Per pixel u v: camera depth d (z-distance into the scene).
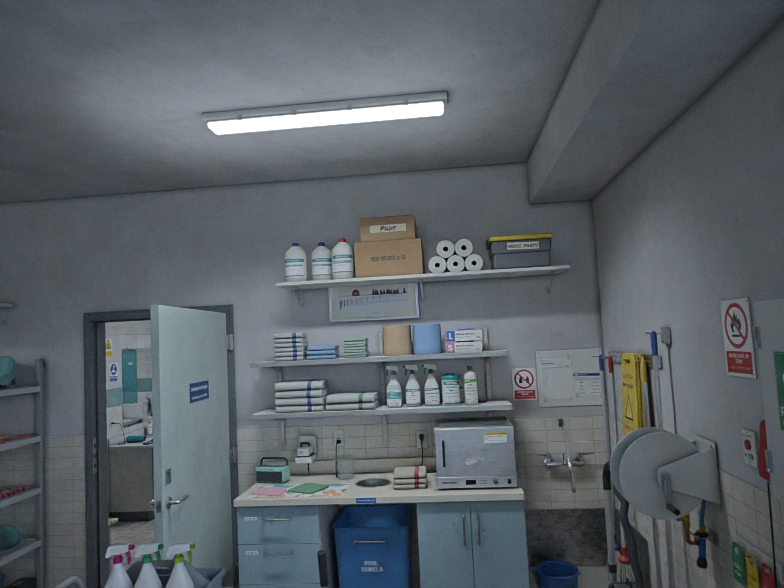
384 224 3.727
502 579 3.213
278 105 2.817
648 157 2.816
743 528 2.081
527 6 2.072
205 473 3.516
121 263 4.208
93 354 4.187
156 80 2.494
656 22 1.667
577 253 3.890
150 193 4.223
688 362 2.485
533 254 3.609
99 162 3.520
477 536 3.242
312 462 3.945
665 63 1.930
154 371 2.994
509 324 3.902
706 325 2.293
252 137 3.230
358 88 2.673
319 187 4.100
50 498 4.134
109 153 3.371
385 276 3.665
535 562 3.772
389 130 3.228
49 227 4.284
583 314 3.858
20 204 4.320
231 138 3.229
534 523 3.789
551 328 3.873
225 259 4.132
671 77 2.041
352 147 3.479
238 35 2.168
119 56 2.277
